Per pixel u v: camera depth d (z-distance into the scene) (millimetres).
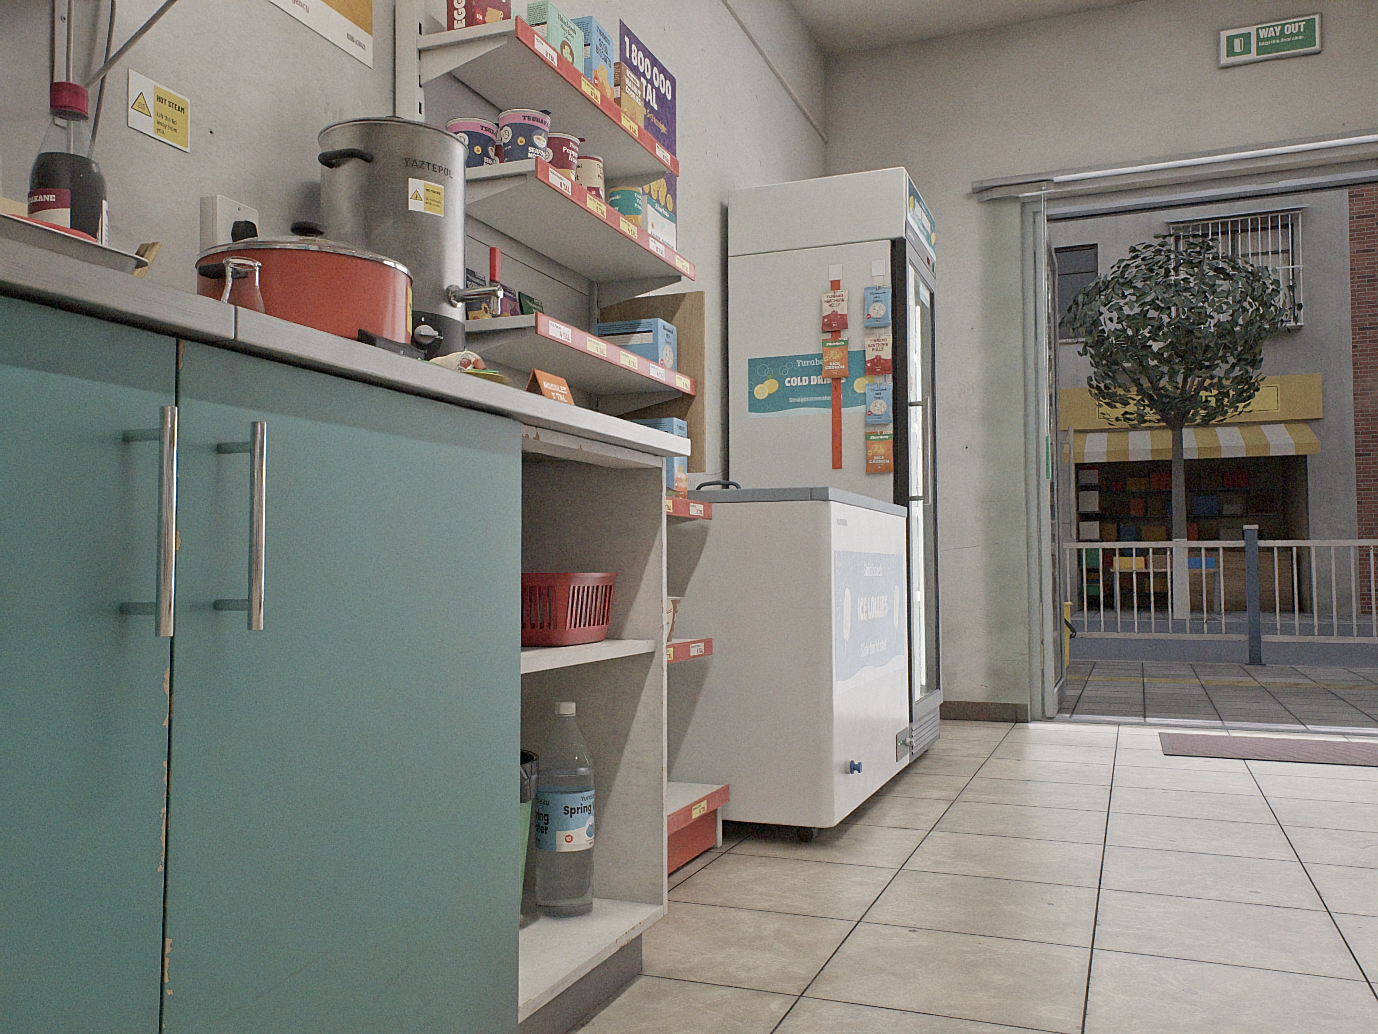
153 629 892
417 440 1221
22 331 795
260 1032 992
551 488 1979
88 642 838
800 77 4974
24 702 790
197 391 938
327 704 1078
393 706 1172
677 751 2819
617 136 2621
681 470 2745
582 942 1686
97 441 848
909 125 5220
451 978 1261
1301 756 4017
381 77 2178
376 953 1140
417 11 2194
